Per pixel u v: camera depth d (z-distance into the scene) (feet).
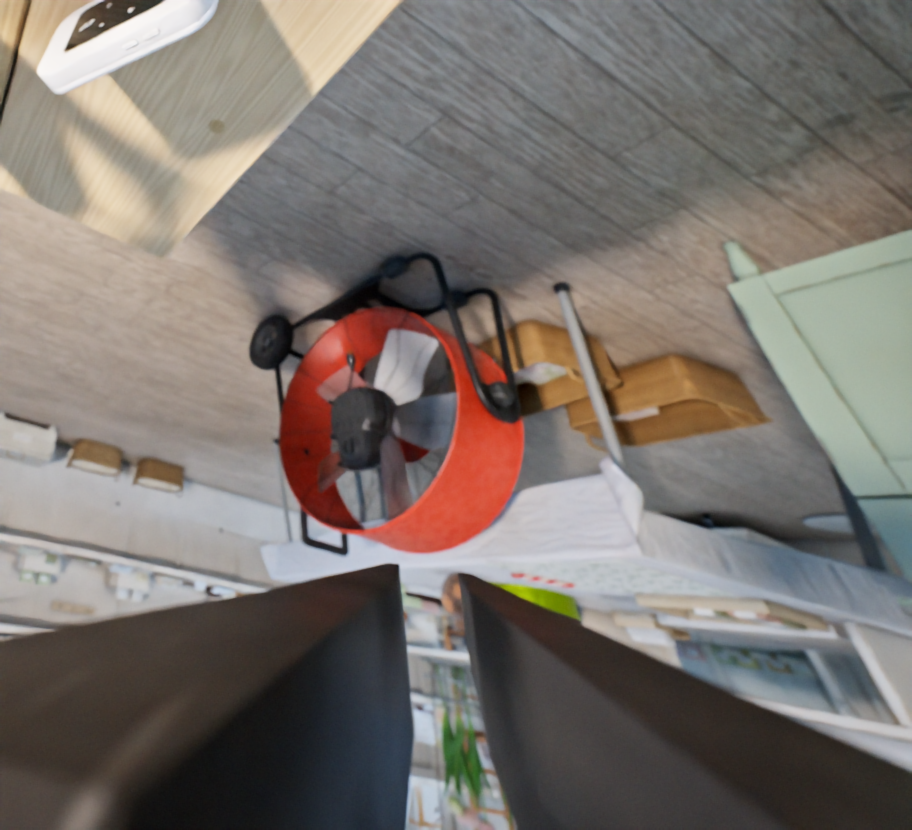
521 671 0.165
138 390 8.896
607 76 3.373
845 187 3.864
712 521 9.652
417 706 13.579
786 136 3.592
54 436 11.184
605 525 4.086
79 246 5.627
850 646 4.515
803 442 6.988
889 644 4.212
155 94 1.082
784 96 3.381
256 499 14.320
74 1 0.947
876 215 4.031
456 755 7.437
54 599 11.017
